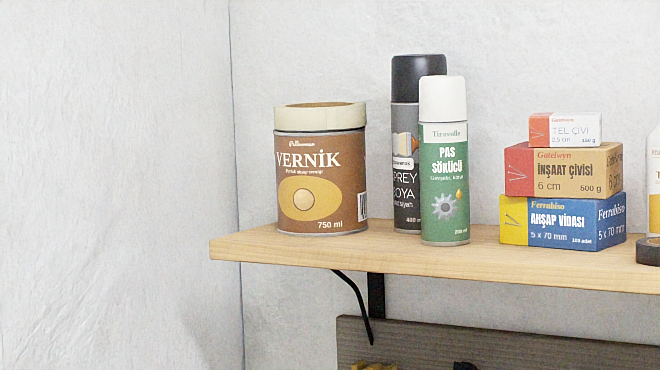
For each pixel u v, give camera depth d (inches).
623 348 57.74
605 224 53.83
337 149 58.84
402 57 58.29
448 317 62.81
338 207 59.15
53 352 57.15
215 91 66.31
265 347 68.41
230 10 66.84
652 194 53.60
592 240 53.36
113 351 60.49
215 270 66.92
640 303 57.94
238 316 68.76
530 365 60.07
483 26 60.04
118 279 60.60
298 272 66.80
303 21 64.78
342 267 55.98
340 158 58.94
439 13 61.06
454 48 60.90
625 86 57.06
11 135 54.60
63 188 57.31
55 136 56.79
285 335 67.68
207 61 65.66
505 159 54.78
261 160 67.08
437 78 55.02
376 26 62.79
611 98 57.44
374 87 63.27
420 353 62.87
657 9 55.95
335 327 66.09
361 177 59.94
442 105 55.01
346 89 64.06
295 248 57.06
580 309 59.39
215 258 59.28
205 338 66.43
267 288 67.89
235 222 68.23
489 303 61.63
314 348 66.88
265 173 67.06
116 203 60.29
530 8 58.79
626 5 56.59
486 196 61.02
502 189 60.57
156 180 62.68
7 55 54.25
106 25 59.28
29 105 55.42
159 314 63.23
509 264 52.08
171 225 63.77
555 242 54.36
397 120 58.73
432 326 62.44
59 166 57.06
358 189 59.74
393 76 58.82
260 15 65.98
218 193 66.89
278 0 65.34
